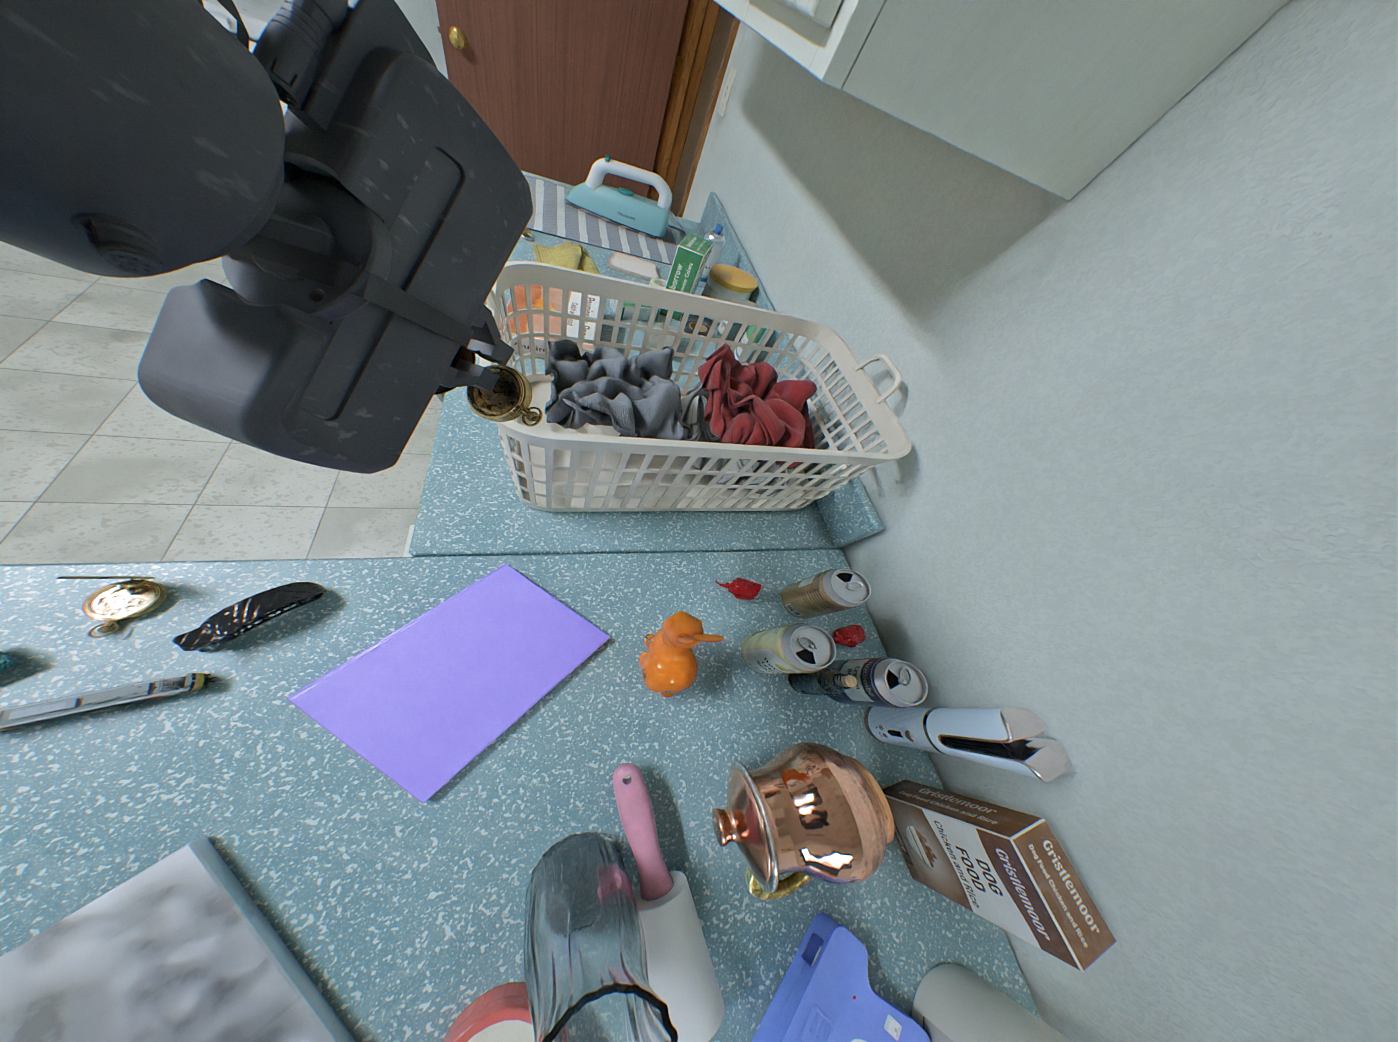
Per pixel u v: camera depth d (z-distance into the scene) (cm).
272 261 13.6
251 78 9.1
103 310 139.9
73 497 107.4
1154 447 33.4
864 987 33.9
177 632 35.3
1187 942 31.2
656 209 105.1
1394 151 24.1
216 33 8.6
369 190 13.4
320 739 34.3
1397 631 23.7
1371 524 24.5
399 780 33.6
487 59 159.2
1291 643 27.1
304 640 37.7
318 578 40.9
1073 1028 37.8
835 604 46.6
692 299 56.5
